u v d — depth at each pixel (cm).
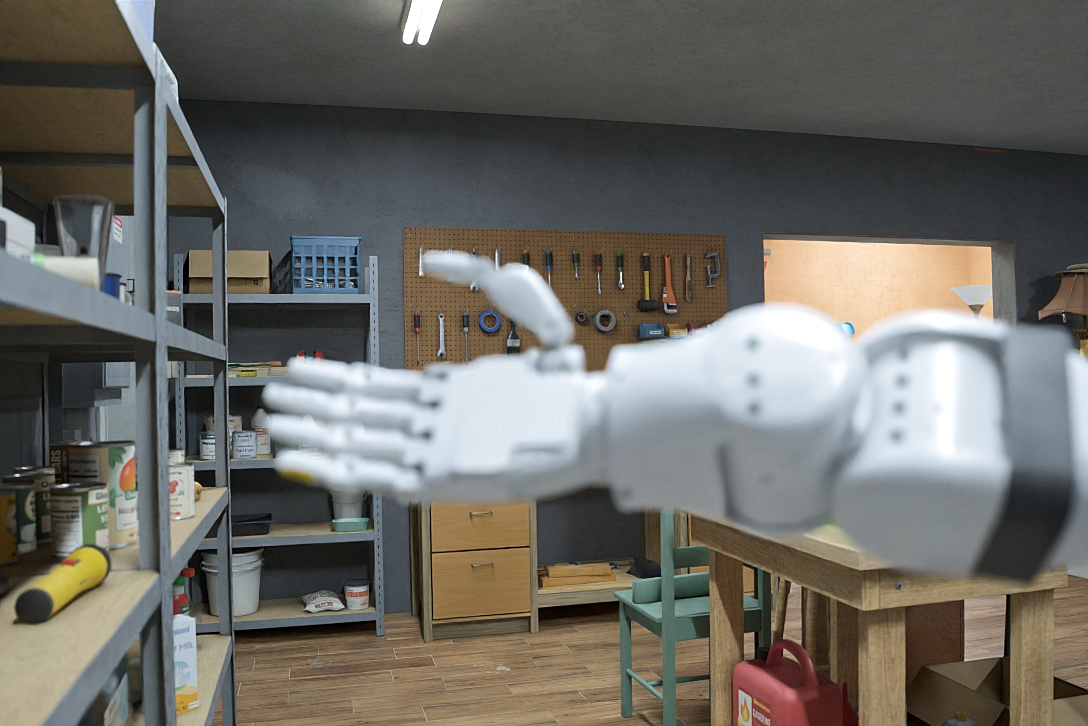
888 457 36.3
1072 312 530.0
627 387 41.1
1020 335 38.4
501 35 369.9
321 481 45.9
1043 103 468.5
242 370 410.2
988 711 256.9
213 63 392.5
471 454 43.7
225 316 237.4
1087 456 34.6
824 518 42.9
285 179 452.5
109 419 362.5
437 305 468.8
